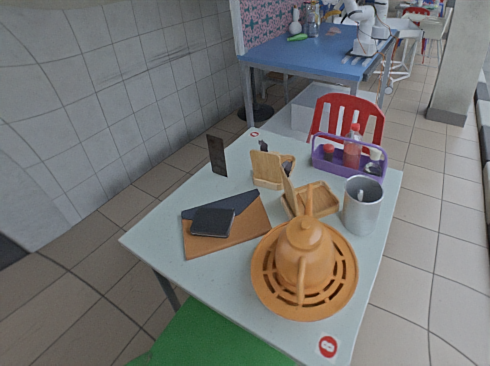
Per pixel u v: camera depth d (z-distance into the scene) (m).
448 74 2.499
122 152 1.900
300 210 0.855
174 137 2.310
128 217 1.747
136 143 1.991
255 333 0.574
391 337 1.164
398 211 1.792
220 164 0.981
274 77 3.048
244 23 1.840
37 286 1.410
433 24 3.396
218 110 2.736
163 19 1.951
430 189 1.956
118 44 1.693
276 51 1.905
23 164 1.401
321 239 0.555
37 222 1.513
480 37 2.231
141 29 1.815
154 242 0.769
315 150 1.050
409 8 3.920
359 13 1.588
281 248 0.569
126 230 1.658
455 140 2.471
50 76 1.394
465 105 2.550
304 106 2.057
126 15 1.690
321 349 0.545
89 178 1.706
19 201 1.430
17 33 1.286
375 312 1.259
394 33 2.313
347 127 1.460
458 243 1.565
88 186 1.709
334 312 0.539
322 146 1.088
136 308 1.270
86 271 1.429
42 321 1.295
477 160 2.222
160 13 1.916
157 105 2.084
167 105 2.169
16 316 1.336
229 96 2.841
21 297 1.388
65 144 1.529
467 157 2.258
